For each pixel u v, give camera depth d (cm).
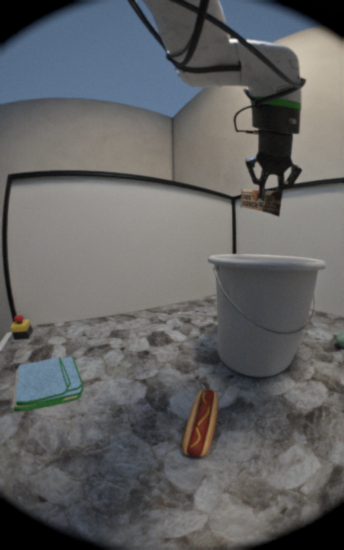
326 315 58.8
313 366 31.1
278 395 25.8
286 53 7.2
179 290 92.9
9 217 45.5
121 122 137.8
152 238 81.4
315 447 10.7
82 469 10.7
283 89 13.2
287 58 8.0
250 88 17.0
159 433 20.4
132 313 77.6
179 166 168.1
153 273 83.7
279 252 84.4
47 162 108.8
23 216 49.1
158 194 80.2
